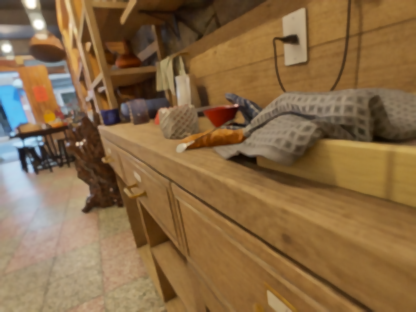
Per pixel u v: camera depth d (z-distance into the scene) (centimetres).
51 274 147.7
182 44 119.1
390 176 14.2
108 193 233.5
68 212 237.0
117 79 145.6
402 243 11.1
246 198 20.1
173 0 101.0
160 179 43.1
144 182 56.8
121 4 120.6
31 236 199.9
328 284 15.3
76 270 147.8
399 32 42.8
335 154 16.9
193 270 40.4
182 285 73.4
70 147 199.6
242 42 77.9
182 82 99.9
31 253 174.4
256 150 20.3
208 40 94.0
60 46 390.5
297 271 17.0
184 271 79.2
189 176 30.2
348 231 12.7
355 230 12.6
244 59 79.3
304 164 19.5
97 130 236.8
